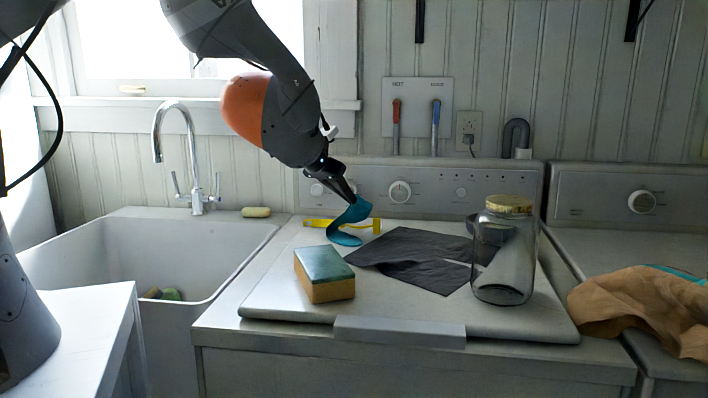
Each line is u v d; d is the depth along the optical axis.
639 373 0.680
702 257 1.030
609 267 0.978
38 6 0.564
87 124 1.470
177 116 1.417
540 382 0.685
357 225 1.165
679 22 1.162
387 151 1.364
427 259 0.951
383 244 1.033
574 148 1.282
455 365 0.699
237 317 0.781
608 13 1.180
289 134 0.803
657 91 1.212
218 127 1.406
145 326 0.930
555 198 1.212
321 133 0.895
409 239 1.063
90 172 1.534
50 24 1.415
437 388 0.715
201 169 1.470
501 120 1.291
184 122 1.419
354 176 1.271
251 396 0.773
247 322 0.765
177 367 0.953
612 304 0.739
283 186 1.444
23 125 1.252
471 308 0.763
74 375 0.563
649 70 1.201
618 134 1.255
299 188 1.305
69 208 1.585
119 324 0.676
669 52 1.183
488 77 1.266
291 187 1.441
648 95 1.218
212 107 1.349
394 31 1.270
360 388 0.736
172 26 0.724
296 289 0.828
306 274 0.793
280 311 0.757
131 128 1.451
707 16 1.149
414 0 1.241
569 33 1.206
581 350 0.690
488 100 1.282
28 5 0.556
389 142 1.356
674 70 1.193
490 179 1.217
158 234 1.417
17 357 0.551
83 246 1.341
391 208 1.280
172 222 1.401
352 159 1.273
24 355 0.560
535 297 0.800
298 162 0.874
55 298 0.751
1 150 0.568
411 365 0.711
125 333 0.714
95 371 0.570
